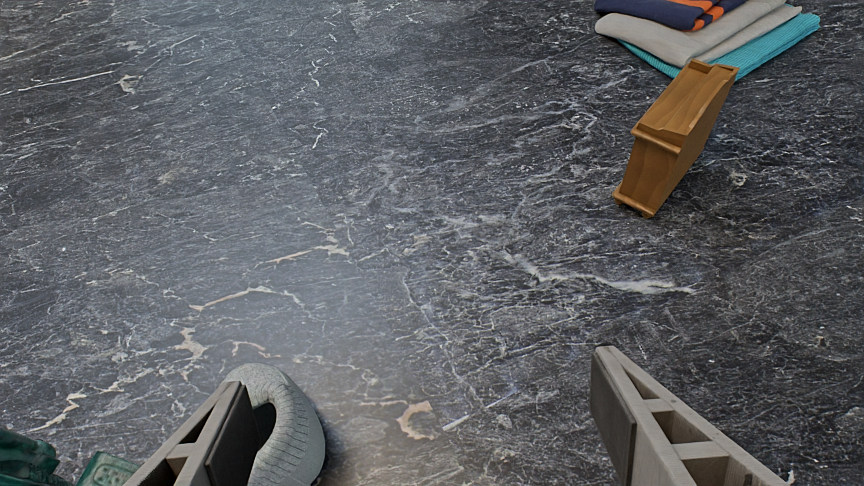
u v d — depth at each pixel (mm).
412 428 375
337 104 554
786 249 420
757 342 384
